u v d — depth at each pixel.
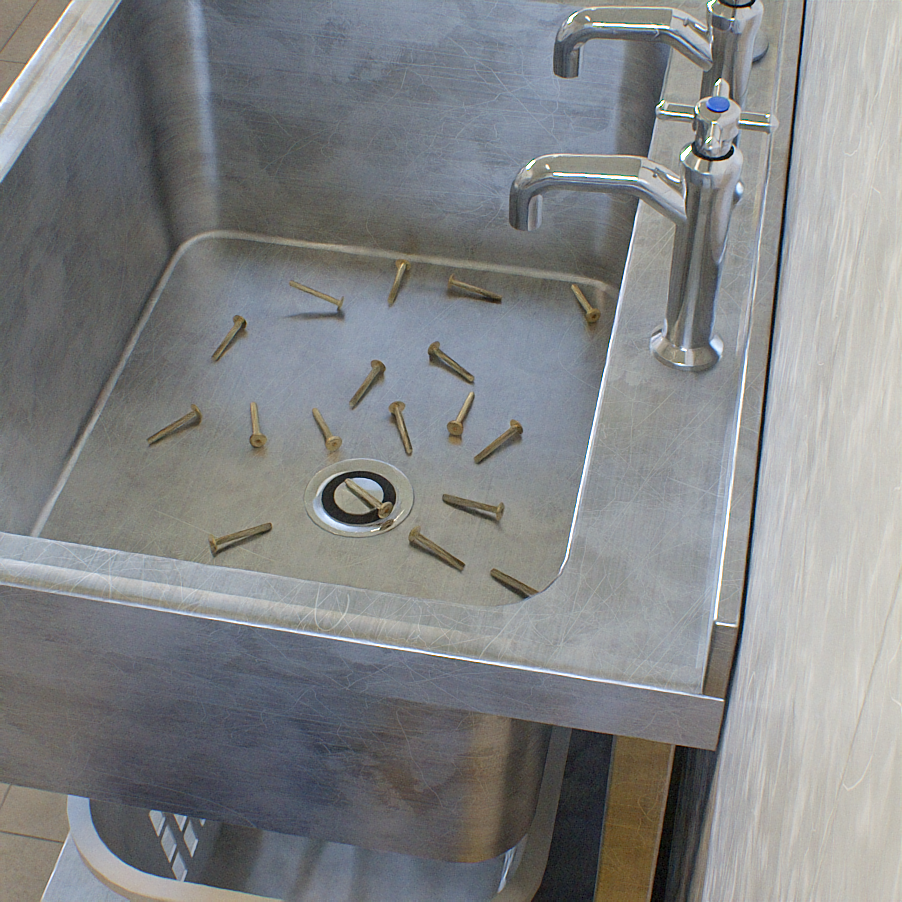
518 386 1.536
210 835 1.670
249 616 0.973
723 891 0.718
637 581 0.996
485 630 0.969
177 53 1.559
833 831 0.347
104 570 0.998
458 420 1.491
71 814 1.386
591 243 1.617
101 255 1.485
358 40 1.525
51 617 1.004
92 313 1.480
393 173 1.609
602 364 1.558
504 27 1.489
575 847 1.683
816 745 0.409
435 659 0.961
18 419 1.353
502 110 1.543
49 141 1.352
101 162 1.461
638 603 0.984
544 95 1.525
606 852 1.078
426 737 1.083
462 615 0.977
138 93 1.527
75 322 1.445
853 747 0.334
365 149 1.598
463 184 1.602
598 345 1.577
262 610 0.976
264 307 1.612
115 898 1.638
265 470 1.458
